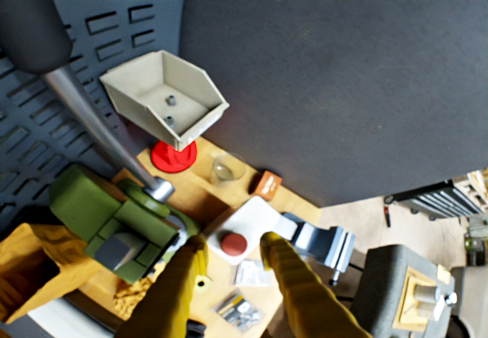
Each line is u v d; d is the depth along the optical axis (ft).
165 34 0.646
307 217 1.550
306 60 0.607
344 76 0.588
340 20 0.424
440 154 0.596
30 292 0.396
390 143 0.714
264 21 0.536
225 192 1.398
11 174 0.376
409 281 2.167
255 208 0.845
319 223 5.115
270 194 1.362
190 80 0.780
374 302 2.112
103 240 0.366
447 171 0.629
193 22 0.642
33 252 0.500
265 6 0.482
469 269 3.990
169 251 0.963
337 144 0.897
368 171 0.934
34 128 0.406
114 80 0.585
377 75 0.517
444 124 0.497
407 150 0.688
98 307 0.698
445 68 0.360
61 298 0.590
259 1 0.472
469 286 3.491
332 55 0.542
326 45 0.521
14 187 0.416
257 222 0.816
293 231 1.212
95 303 0.713
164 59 0.724
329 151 0.969
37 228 0.421
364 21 0.391
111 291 0.807
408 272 2.290
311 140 0.970
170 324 0.170
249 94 0.899
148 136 1.226
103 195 0.421
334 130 0.832
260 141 1.206
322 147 0.972
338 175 1.102
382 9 0.333
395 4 0.301
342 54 0.521
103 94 0.614
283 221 1.222
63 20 0.266
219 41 0.690
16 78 0.260
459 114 0.432
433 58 0.362
